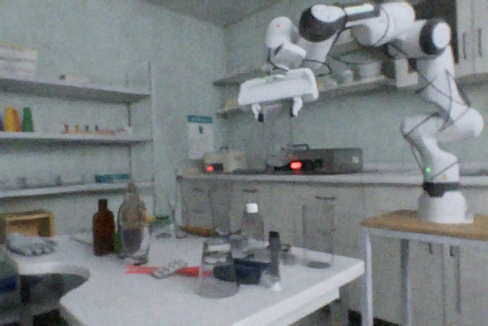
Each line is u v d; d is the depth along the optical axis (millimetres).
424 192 1217
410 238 1111
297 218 2273
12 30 2281
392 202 1814
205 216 2994
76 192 2557
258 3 3098
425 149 1189
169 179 3121
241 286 689
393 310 1828
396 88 2348
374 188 1884
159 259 905
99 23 2690
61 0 2496
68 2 2530
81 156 2585
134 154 2886
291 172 2391
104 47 2716
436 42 987
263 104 872
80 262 898
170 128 3135
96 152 2664
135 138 2468
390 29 975
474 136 1129
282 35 898
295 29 949
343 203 2024
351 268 779
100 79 2692
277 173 2735
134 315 569
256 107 855
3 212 2235
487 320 1522
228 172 2724
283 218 2360
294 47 827
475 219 1193
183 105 3236
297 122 2967
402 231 1129
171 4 3056
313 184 2173
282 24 919
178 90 3199
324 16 822
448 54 1086
